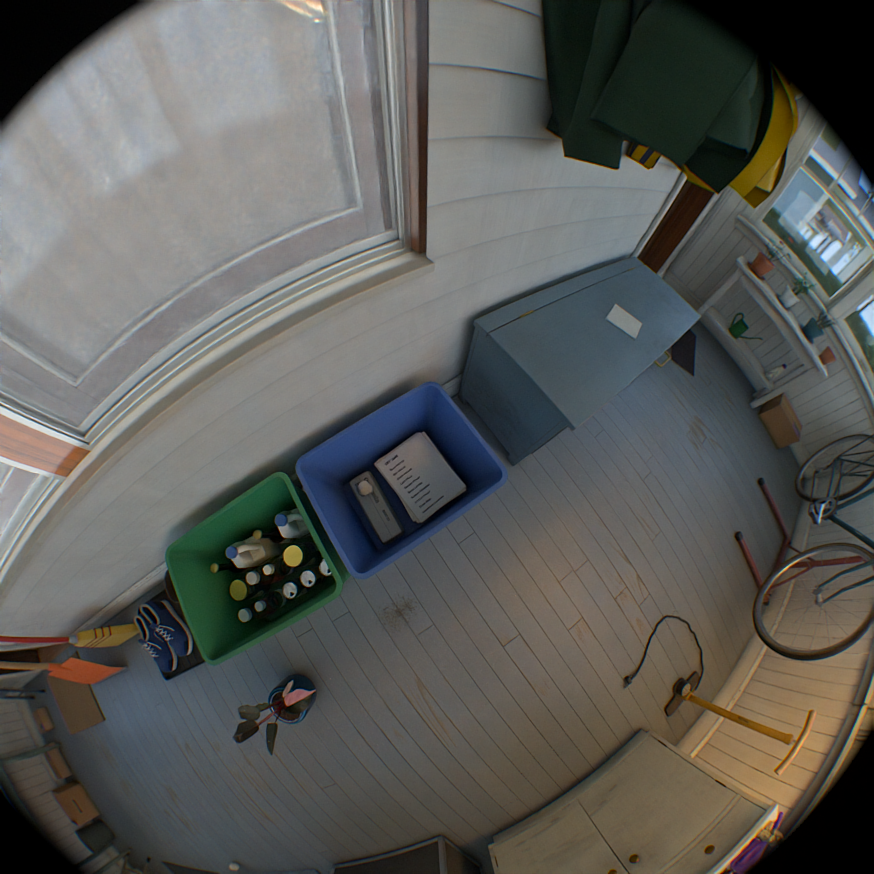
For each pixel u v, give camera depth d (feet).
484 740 2.303
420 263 1.482
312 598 2.676
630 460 3.405
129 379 1.059
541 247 1.997
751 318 3.305
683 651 2.450
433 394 2.692
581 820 1.321
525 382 2.241
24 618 1.121
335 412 2.518
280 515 2.417
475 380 3.017
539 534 3.116
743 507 3.070
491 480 2.532
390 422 2.740
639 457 3.418
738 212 2.232
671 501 3.183
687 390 3.831
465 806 1.944
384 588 2.948
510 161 1.108
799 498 3.002
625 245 2.672
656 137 0.459
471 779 2.106
